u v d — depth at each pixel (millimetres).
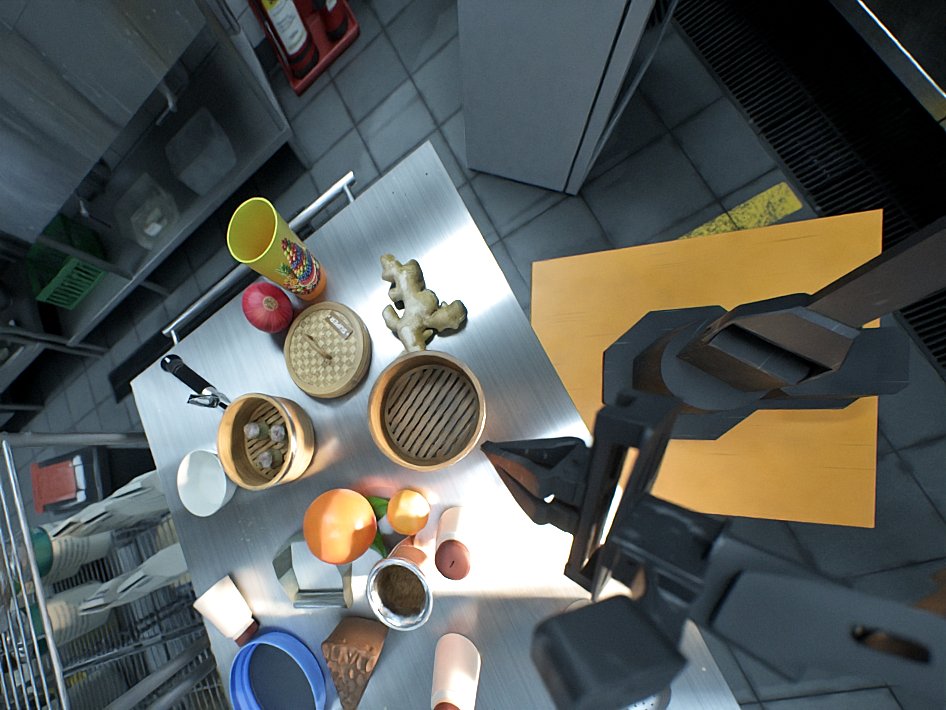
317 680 440
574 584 346
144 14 830
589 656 104
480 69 813
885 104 801
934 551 766
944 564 760
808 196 845
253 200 351
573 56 692
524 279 1094
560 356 492
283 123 1201
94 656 1019
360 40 1322
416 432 399
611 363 460
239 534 517
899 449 786
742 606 117
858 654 98
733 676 896
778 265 404
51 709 397
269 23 1222
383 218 429
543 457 214
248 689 497
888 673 93
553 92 778
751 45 888
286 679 475
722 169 908
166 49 901
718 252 425
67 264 1480
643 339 447
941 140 764
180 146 1421
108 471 1261
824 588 106
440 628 399
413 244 413
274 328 445
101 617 929
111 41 848
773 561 123
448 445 385
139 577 639
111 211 1597
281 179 1465
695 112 930
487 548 379
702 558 142
